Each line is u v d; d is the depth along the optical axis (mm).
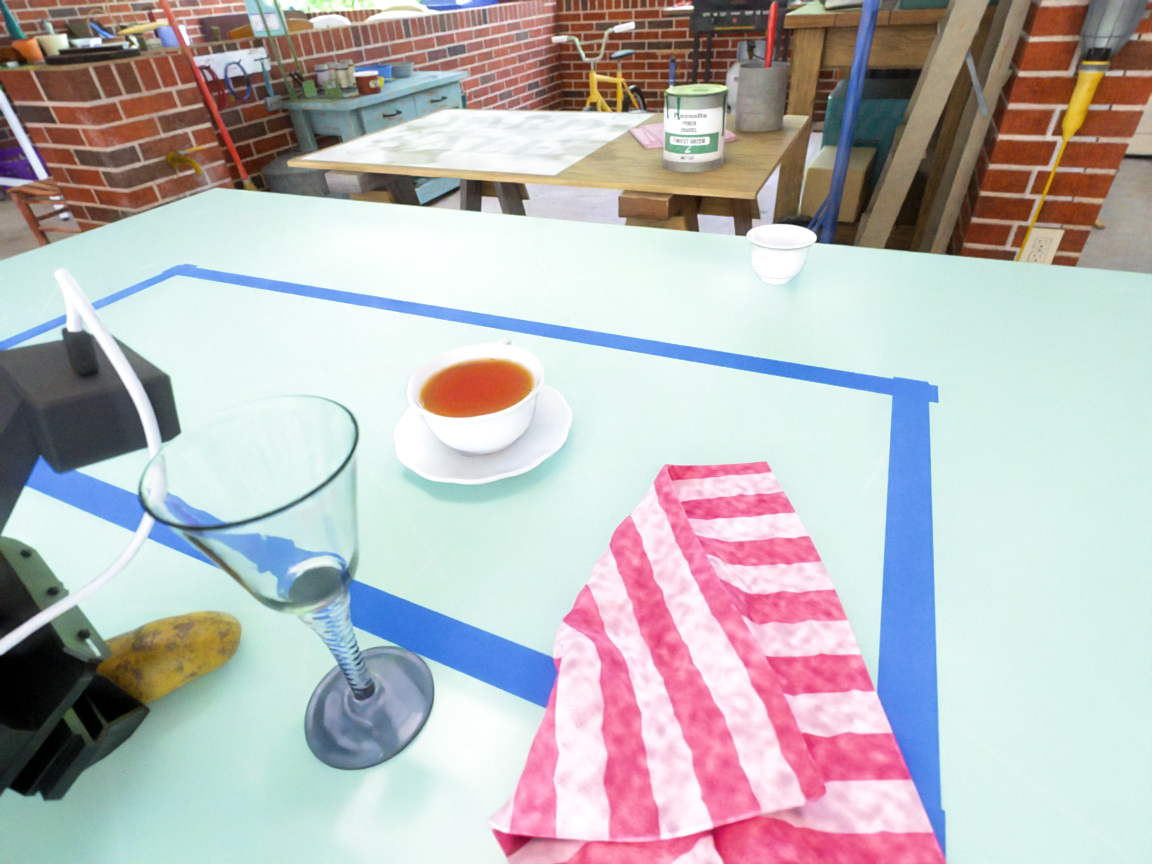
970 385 522
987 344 573
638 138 1296
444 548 407
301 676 337
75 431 241
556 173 1124
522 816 258
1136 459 437
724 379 552
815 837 255
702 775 266
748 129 1306
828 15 1935
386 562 400
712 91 1028
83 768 259
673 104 1033
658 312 667
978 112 1566
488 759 295
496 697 321
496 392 464
